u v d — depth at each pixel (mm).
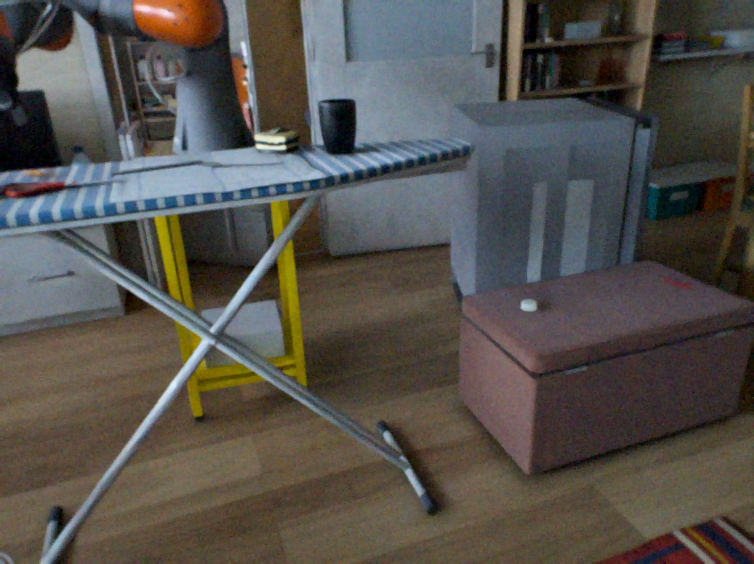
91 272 2551
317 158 1279
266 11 4240
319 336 2426
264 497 1610
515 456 1643
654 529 1463
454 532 1474
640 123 1930
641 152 1965
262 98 4450
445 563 1393
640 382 1616
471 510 1537
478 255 2081
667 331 1581
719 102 3874
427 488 1614
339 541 1463
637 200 2029
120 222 2887
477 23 2933
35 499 1647
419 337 2385
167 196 1030
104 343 2450
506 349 1589
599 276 1885
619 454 1711
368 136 3033
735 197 2352
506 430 1666
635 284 1819
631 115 1994
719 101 3871
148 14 1573
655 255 3083
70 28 1705
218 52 1710
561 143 1937
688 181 3539
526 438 1568
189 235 3230
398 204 3204
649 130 1938
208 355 1926
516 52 2971
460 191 2357
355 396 2025
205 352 1348
